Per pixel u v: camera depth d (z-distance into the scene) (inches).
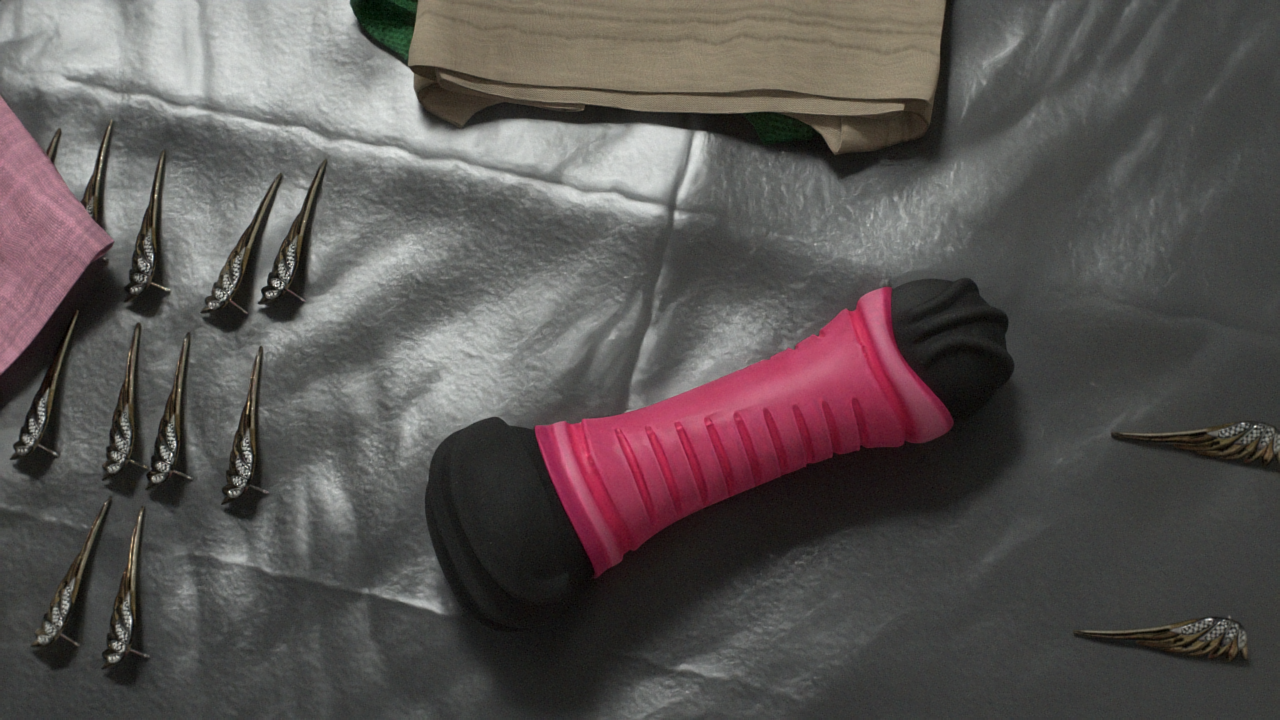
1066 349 39.87
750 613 39.12
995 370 38.49
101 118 41.41
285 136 41.18
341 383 40.24
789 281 40.29
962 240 40.33
